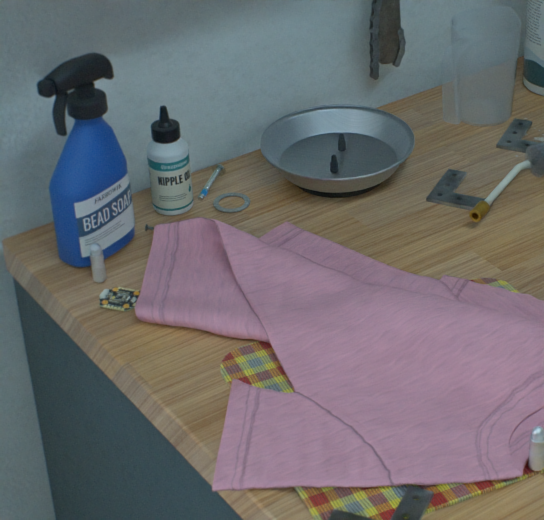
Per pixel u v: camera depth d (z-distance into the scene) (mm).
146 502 1282
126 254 1335
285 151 1462
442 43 1622
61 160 1280
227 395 1163
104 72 1268
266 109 1512
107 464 1338
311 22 1499
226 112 1483
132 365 1197
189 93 1445
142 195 1422
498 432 1110
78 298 1277
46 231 1369
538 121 1541
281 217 1386
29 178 1376
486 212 1362
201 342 1222
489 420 1122
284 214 1390
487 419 1123
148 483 1260
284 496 1065
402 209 1396
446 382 1155
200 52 1432
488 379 1147
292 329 1200
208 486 1143
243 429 1119
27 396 1486
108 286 1292
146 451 1236
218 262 1306
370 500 1056
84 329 1247
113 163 1297
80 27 1339
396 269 1302
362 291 1237
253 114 1505
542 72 1571
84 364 1295
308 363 1177
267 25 1467
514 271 1306
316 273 1268
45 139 1368
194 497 1178
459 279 1283
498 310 1179
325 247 1332
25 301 1377
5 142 1344
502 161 1471
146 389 1172
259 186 1434
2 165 1353
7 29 1296
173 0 1387
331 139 1481
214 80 1456
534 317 1235
